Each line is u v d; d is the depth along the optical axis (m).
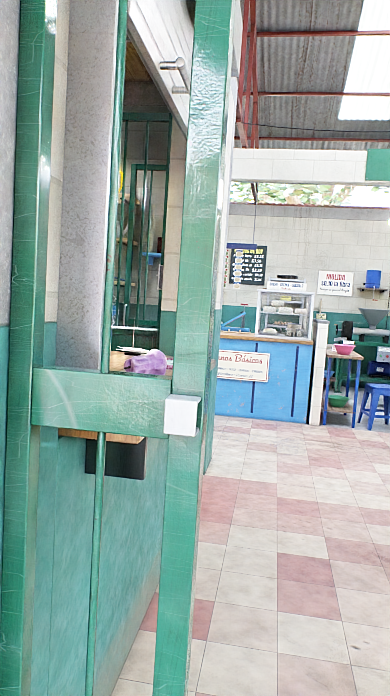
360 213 7.948
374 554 2.602
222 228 3.510
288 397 5.420
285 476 3.700
